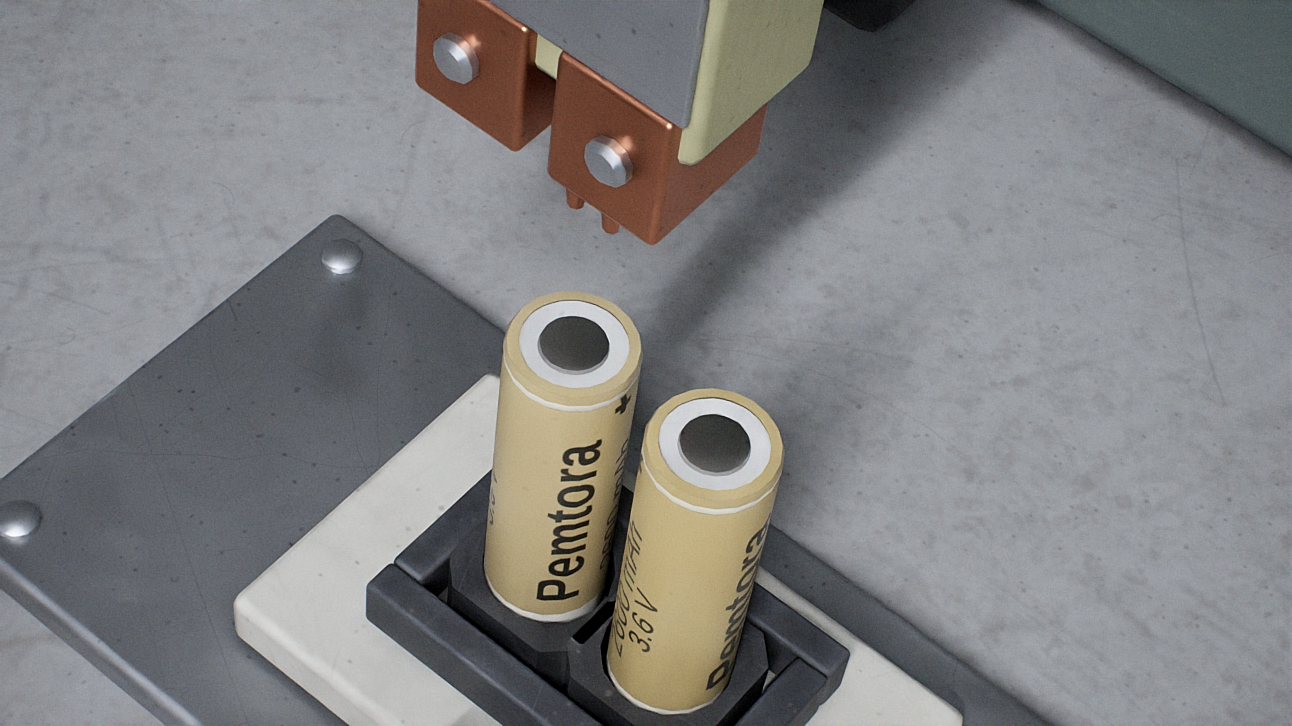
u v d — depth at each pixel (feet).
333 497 1.310
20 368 1.372
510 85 0.897
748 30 0.837
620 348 1.068
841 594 1.307
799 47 0.885
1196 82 1.514
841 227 1.497
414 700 1.198
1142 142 1.566
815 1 0.872
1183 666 1.333
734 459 1.036
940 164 1.537
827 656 1.198
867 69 1.580
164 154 1.476
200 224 1.447
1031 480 1.397
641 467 1.047
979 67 1.591
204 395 1.341
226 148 1.484
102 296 1.408
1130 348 1.463
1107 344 1.463
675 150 0.863
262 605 1.221
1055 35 1.616
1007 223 1.513
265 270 1.399
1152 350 1.464
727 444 1.040
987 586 1.351
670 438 1.042
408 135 1.505
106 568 1.270
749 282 1.463
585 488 1.103
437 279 1.440
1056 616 1.344
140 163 1.470
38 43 1.519
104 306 1.403
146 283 1.416
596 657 1.173
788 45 0.875
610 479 1.111
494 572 1.178
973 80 1.584
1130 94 1.591
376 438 1.336
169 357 1.354
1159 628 1.346
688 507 1.028
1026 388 1.437
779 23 0.857
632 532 1.080
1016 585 1.353
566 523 1.122
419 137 1.505
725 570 1.067
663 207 0.886
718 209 1.495
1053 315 1.472
